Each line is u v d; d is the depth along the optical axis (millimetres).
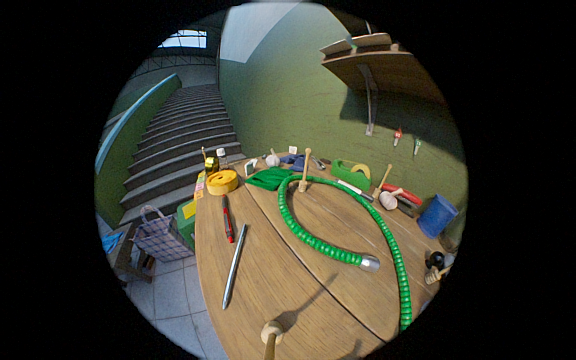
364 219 178
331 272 105
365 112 237
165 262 485
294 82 410
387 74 80
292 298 82
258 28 293
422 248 81
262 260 123
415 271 58
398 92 114
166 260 486
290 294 86
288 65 372
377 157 264
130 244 249
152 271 354
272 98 613
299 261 123
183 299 313
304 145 548
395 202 170
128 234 260
